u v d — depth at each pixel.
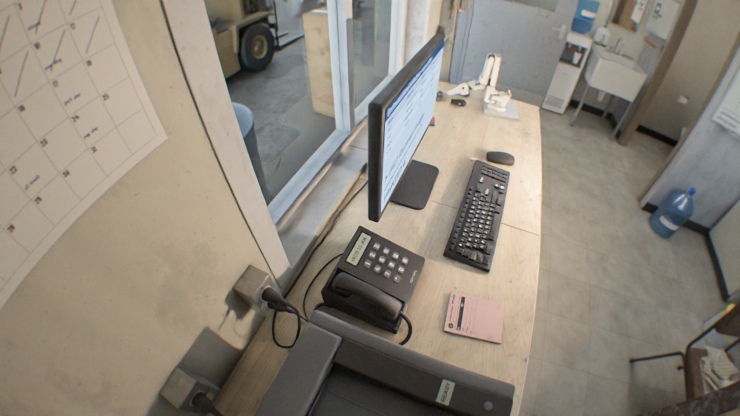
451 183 0.984
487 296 0.710
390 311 0.615
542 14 2.344
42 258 0.190
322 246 0.810
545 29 2.432
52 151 0.181
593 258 1.804
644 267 1.731
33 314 0.182
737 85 1.094
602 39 2.490
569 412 1.171
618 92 2.459
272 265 0.630
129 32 0.215
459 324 0.657
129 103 0.244
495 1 2.443
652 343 1.352
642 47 2.404
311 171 0.926
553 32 2.417
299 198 0.868
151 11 0.227
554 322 1.517
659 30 1.928
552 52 2.557
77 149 0.205
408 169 1.010
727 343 1.131
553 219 2.045
